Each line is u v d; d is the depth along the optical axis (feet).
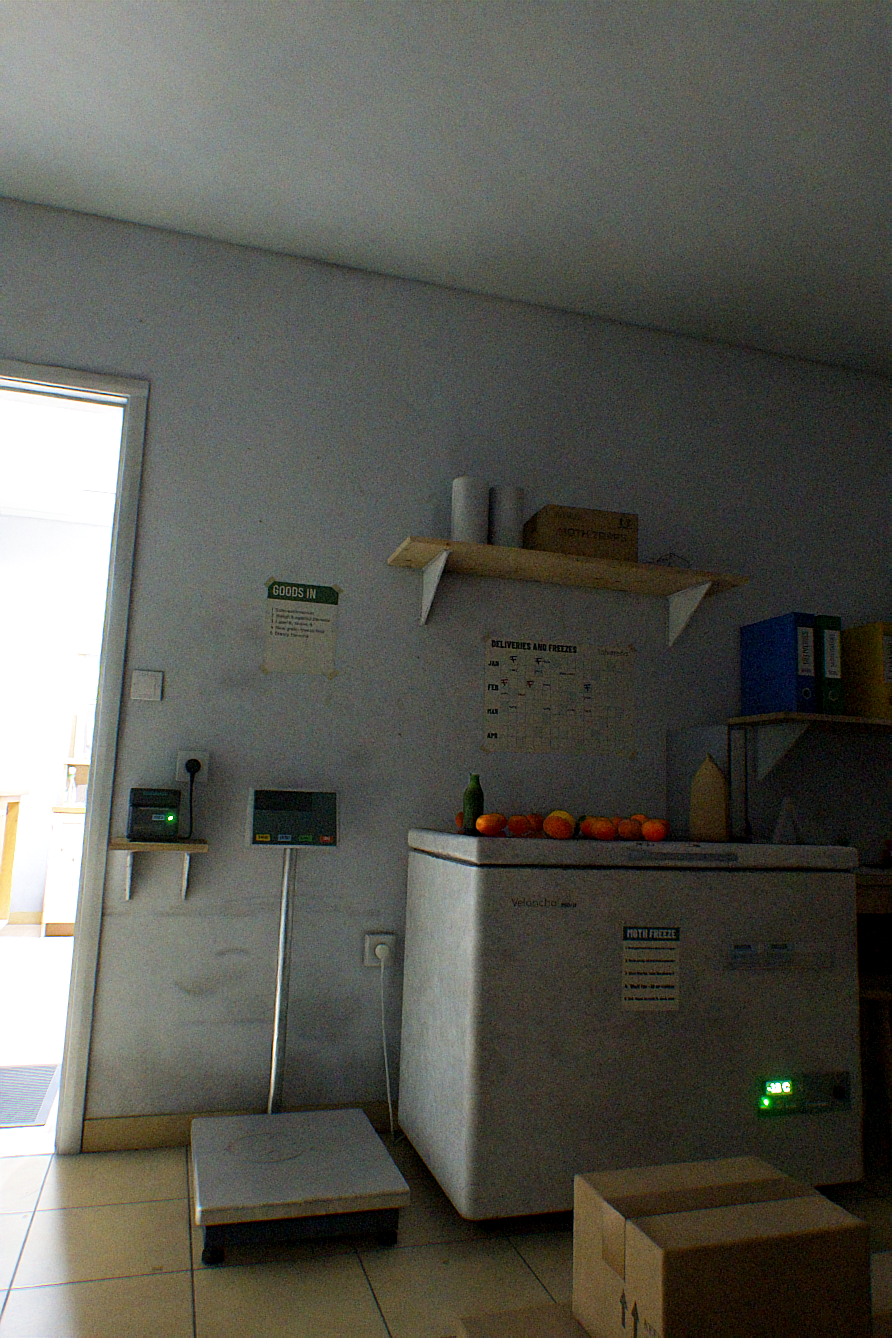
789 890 7.421
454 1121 6.671
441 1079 7.043
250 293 9.086
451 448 9.501
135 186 8.298
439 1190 7.162
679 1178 3.413
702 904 7.175
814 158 7.627
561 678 9.516
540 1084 6.604
